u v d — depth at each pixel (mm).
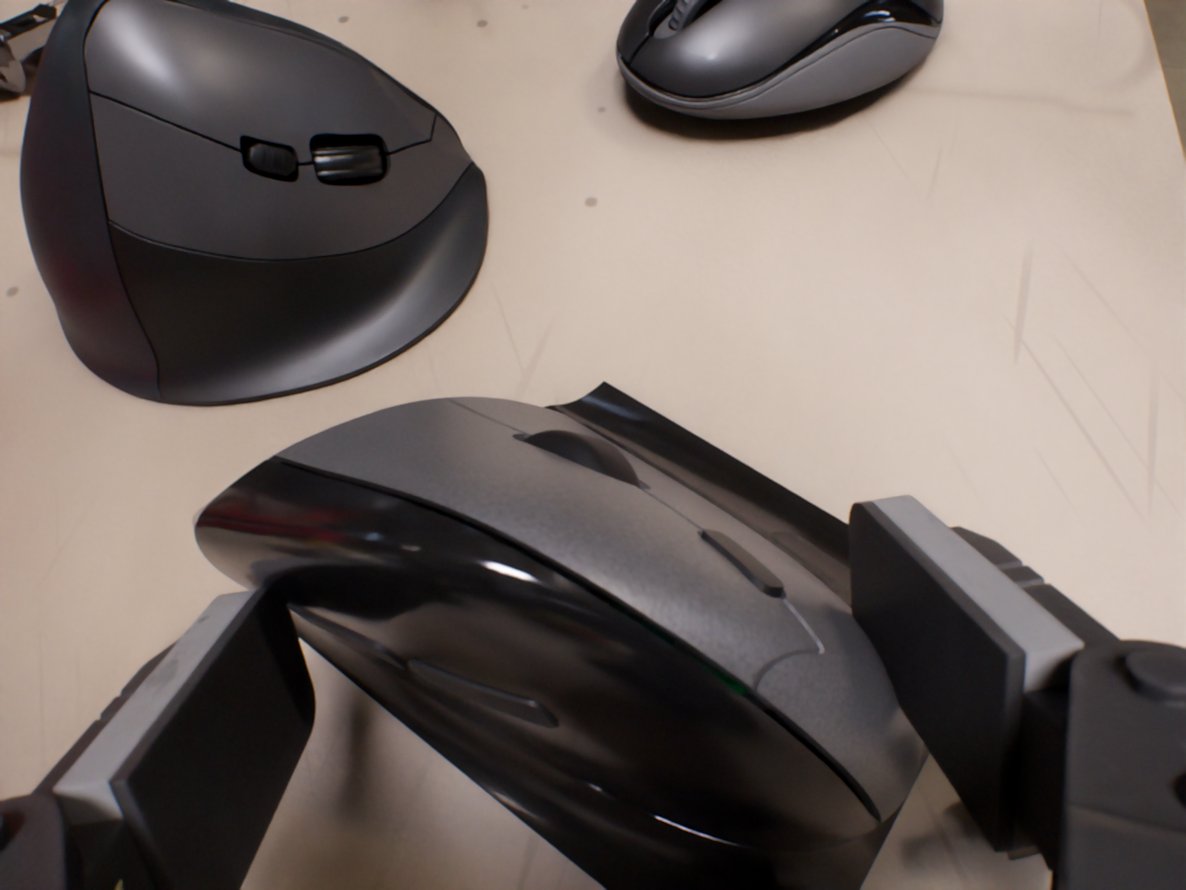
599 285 173
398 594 69
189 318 154
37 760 136
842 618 93
